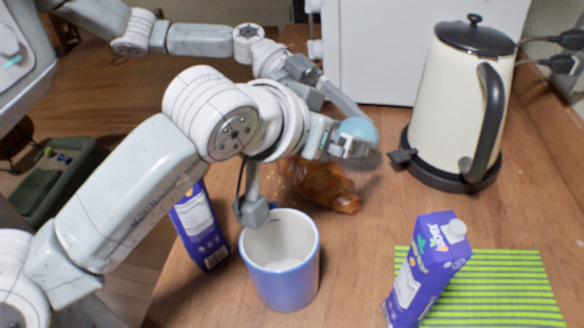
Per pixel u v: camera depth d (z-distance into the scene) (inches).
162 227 65.88
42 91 13.18
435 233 10.01
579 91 18.86
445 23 16.88
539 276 14.65
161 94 105.69
